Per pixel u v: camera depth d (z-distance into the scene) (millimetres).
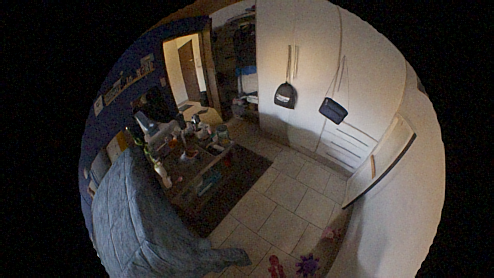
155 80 1092
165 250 407
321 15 250
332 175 1354
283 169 1416
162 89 1320
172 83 2442
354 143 1011
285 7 294
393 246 251
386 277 165
